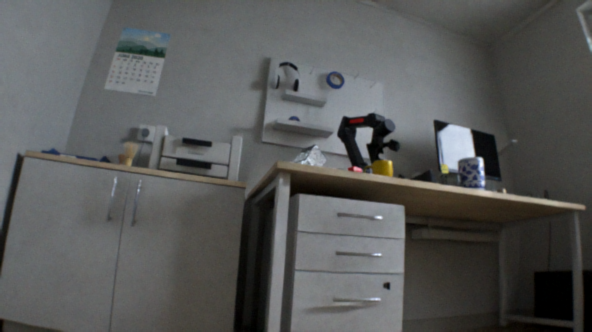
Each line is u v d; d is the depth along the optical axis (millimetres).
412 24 2404
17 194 1045
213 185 1253
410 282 1841
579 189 1709
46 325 961
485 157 1915
